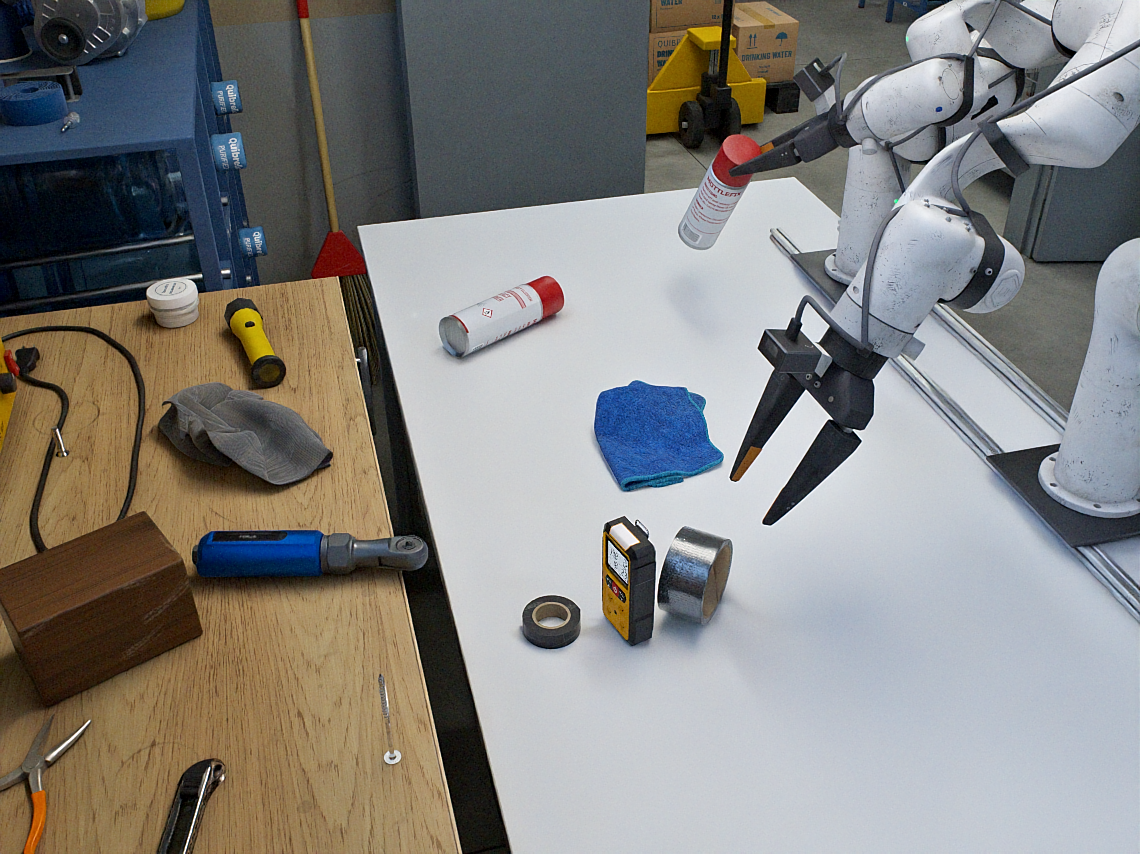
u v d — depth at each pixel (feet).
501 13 8.501
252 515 3.814
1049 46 4.888
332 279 5.272
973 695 3.682
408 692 3.149
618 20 9.034
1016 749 3.498
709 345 5.581
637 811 3.326
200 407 4.176
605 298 6.006
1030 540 4.323
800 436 4.919
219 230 6.127
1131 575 4.152
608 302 5.968
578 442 4.901
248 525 3.770
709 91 14.101
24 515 3.828
